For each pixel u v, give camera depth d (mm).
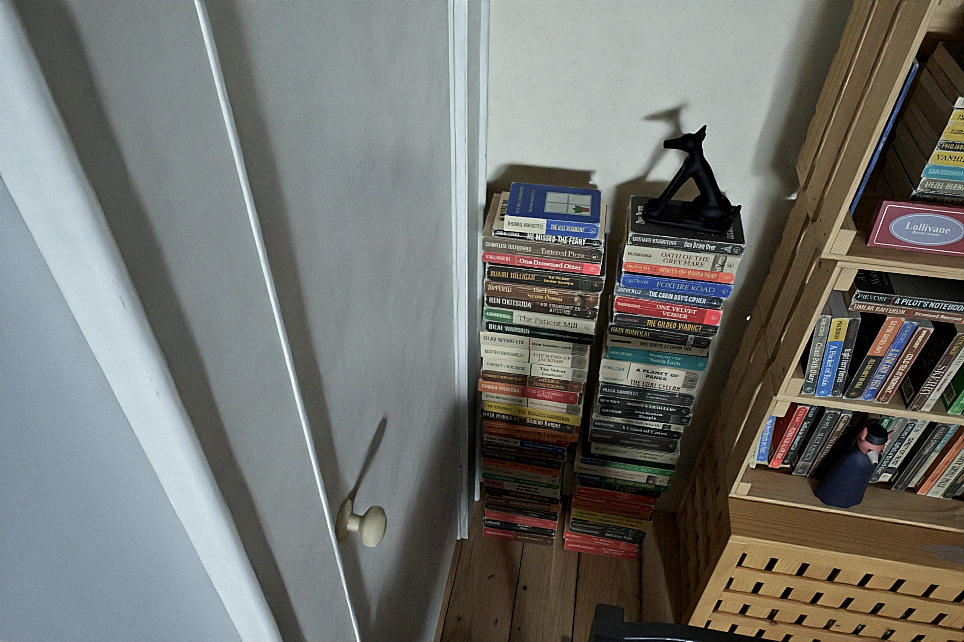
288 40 452
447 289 1148
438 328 1114
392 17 663
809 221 1084
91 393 300
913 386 1098
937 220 921
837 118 959
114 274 263
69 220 243
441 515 1421
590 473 1514
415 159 823
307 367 563
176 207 315
